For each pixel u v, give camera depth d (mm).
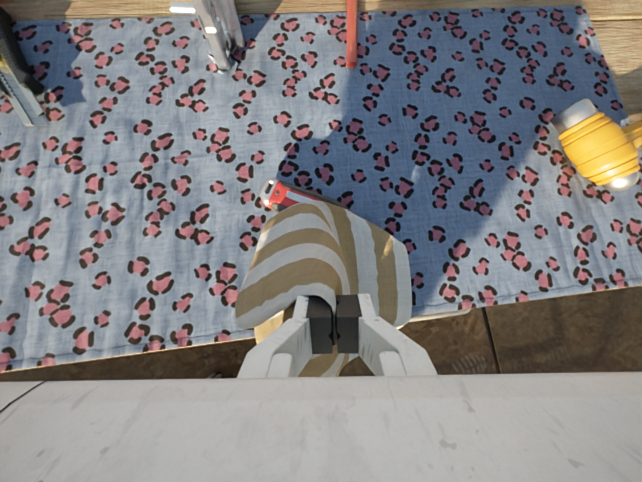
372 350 79
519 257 242
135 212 227
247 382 51
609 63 301
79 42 260
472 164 259
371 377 52
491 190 255
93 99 248
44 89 246
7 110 240
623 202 261
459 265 236
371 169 251
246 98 259
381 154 255
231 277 221
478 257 239
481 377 50
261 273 148
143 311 210
